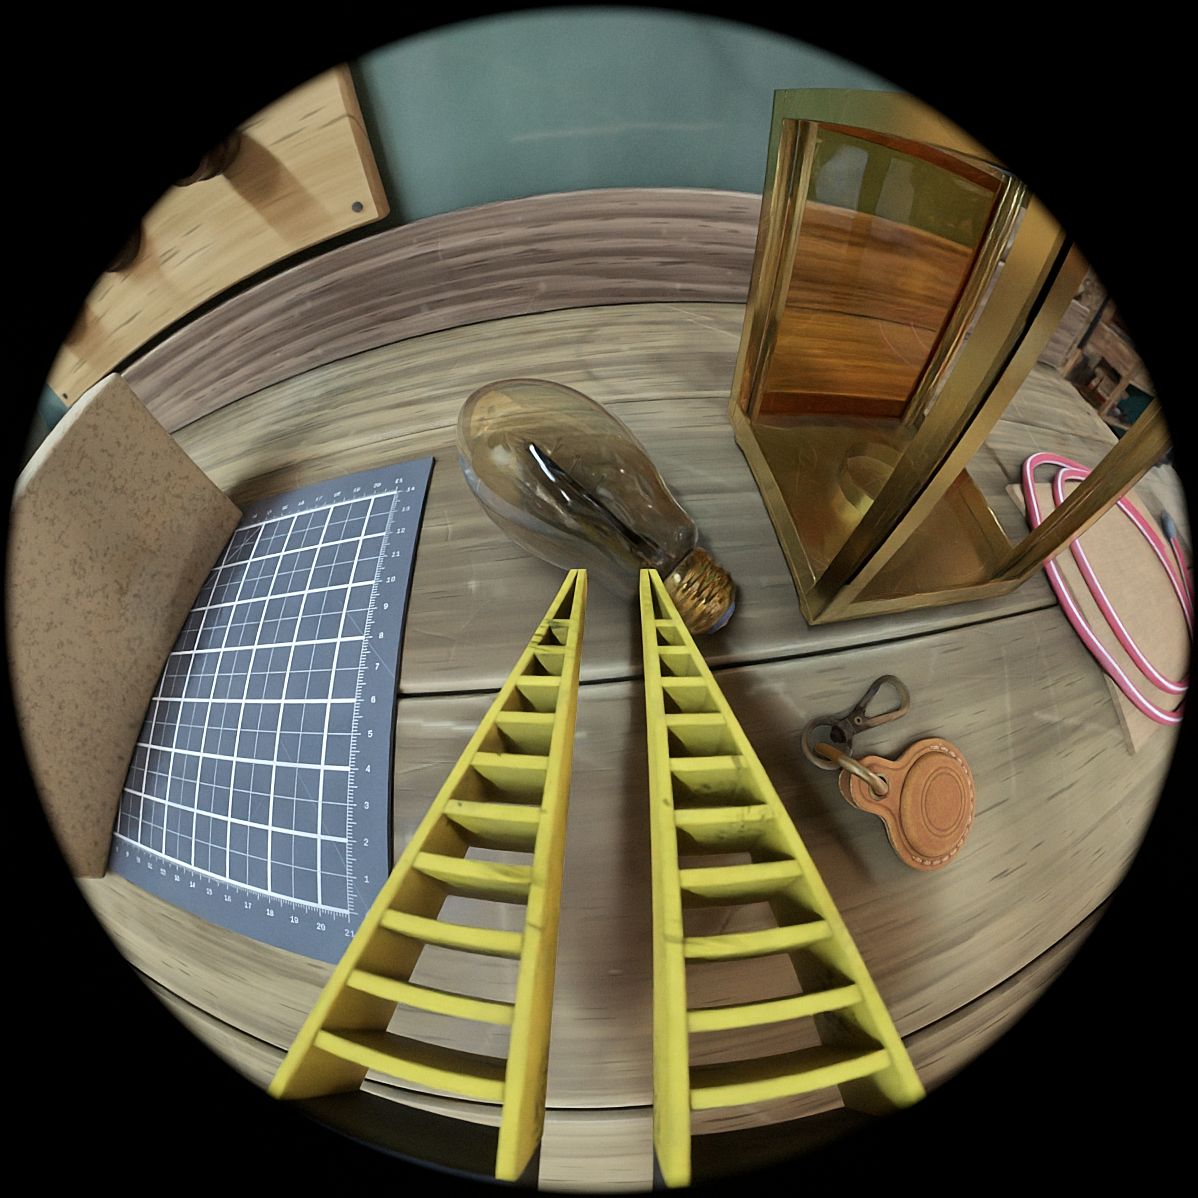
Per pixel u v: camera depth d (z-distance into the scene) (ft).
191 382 0.778
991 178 0.194
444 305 0.823
